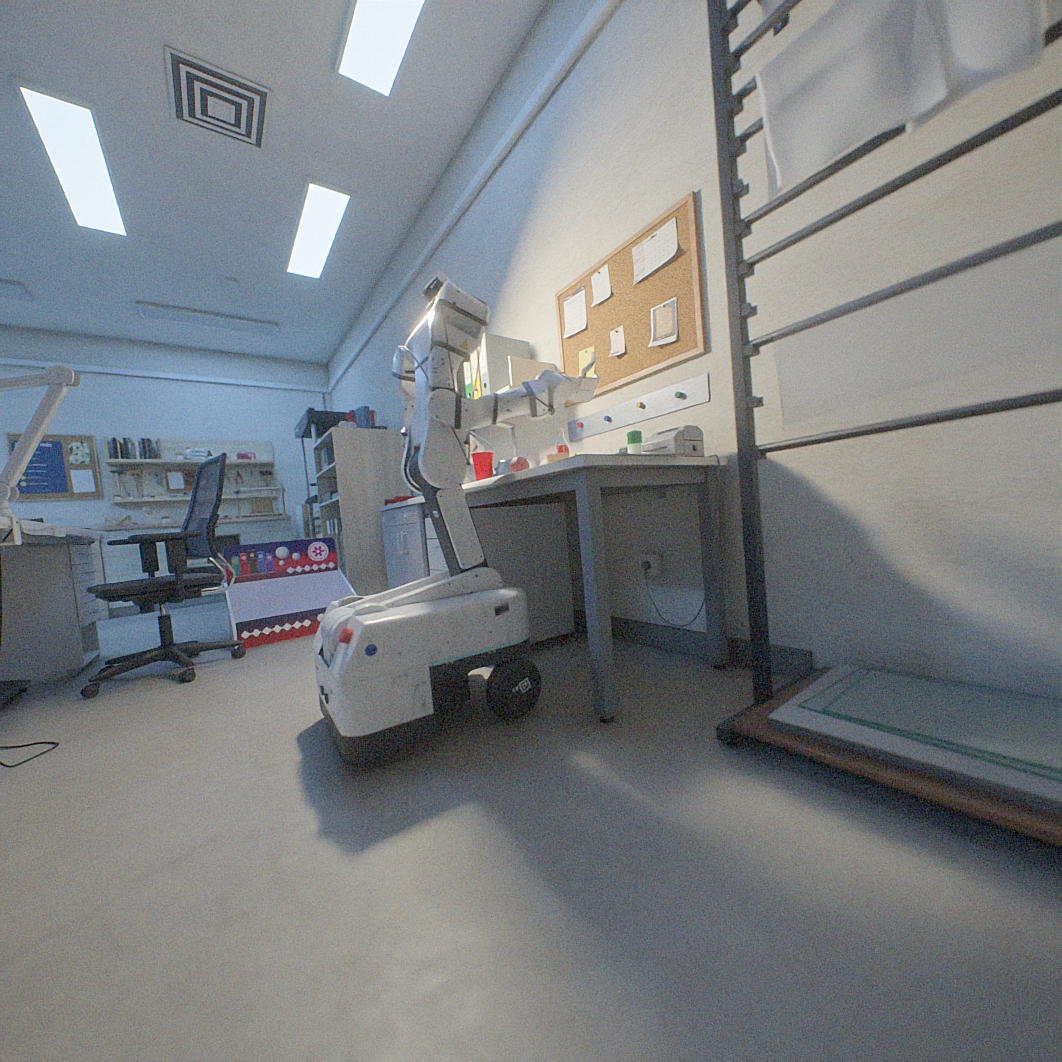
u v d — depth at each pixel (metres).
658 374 1.775
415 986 0.579
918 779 0.798
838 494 1.307
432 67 2.326
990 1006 0.501
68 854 0.901
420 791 1.010
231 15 2.020
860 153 0.905
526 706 1.345
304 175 2.942
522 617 1.343
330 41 2.162
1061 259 0.934
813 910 0.636
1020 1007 0.497
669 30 1.595
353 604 1.366
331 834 0.891
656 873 0.725
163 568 4.543
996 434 1.035
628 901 0.677
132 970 0.637
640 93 1.717
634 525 1.952
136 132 2.539
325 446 4.316
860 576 1.282
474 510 1.869
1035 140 0.947
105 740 1.448
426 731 1.160
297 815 0.962
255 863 0.829
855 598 1.298
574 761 1.077
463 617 1.222
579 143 1.996
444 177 3.013
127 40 2.082
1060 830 0.656
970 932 0.585
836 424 1.294
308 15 2.047
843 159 0.926
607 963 0.587
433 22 2.120
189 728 1.485
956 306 1.069
